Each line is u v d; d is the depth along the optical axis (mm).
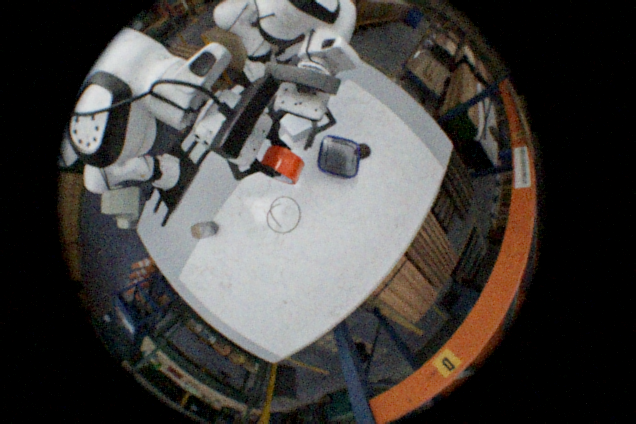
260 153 518
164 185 446
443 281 822
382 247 497
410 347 1225
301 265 495
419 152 518
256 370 945
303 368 1233
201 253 496
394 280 813
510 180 1072
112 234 1336
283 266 495
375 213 504
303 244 499
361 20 1256
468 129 858
